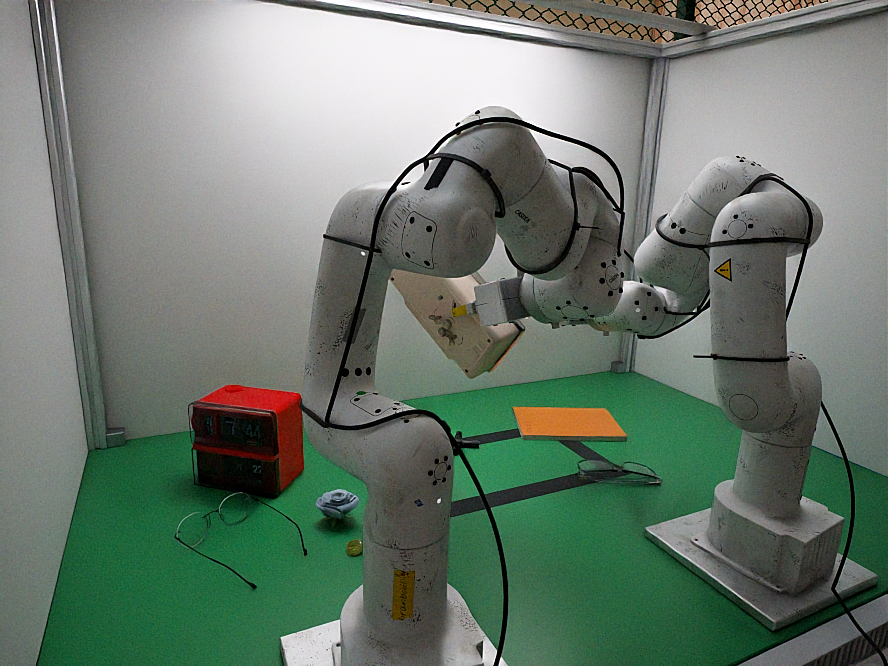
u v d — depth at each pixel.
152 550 0.786
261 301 1.159
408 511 0.489
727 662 0.630
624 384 1.507
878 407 1.061
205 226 1.082
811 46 1.115
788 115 1.166
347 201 0.532
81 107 0.958
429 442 0.487
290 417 0.944
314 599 0.705
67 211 0.964
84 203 0.991
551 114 1.345
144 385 1.101
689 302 0.857
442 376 1.384
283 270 1.163
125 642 0.631
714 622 0.688
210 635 0.645
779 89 1.179
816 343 1.153
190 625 0.658
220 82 1.037
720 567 0.765
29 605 0.594
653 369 1.550
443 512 0.511
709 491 0.986
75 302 0.994
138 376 1.093
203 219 1.078
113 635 0.640
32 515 0.637
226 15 1.017
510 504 0.927
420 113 1.209
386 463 0.485
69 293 0.987
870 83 1.029
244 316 1.151
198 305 1.109
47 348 0.792
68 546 0.789
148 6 0.965
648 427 1.242
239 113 1.062
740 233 0.633
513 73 1.279
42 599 0.647
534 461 1.073
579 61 1.344
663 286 0.834
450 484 0.512
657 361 1.535
